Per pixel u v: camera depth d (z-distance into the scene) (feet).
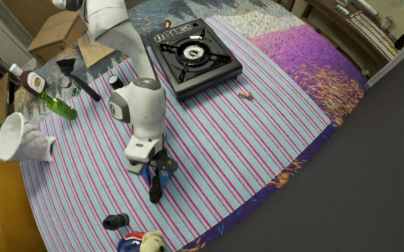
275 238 0.896
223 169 1.966
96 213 1.802
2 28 3.683
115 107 1.363
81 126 2.181
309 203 0.982
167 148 2.058
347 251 0.409
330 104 2.221
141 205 1.843
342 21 3.503
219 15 2.859
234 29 2.712
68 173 1.962
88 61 2.545
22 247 1.941
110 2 1.120
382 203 0.445
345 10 3.387
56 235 1.677
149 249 1.379
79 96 2.351
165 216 1.803
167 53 2.197
